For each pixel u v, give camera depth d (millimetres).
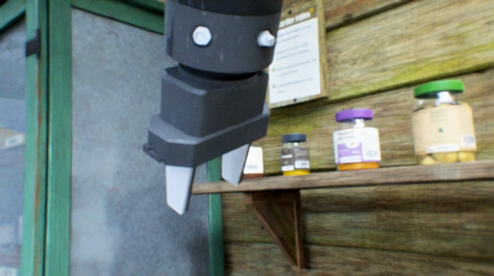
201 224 1156
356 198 967
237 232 1196
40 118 880
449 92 745
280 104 1086
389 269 910
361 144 776
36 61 891
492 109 802
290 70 1071
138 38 1083
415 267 876
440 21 875
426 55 884
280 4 318
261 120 388
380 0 958
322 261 1017
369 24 979
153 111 1088
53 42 916
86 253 921
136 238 1010
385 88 935
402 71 913
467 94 833
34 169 864
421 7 905
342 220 984
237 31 301
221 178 1256
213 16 295
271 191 961
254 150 965
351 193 977
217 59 309
